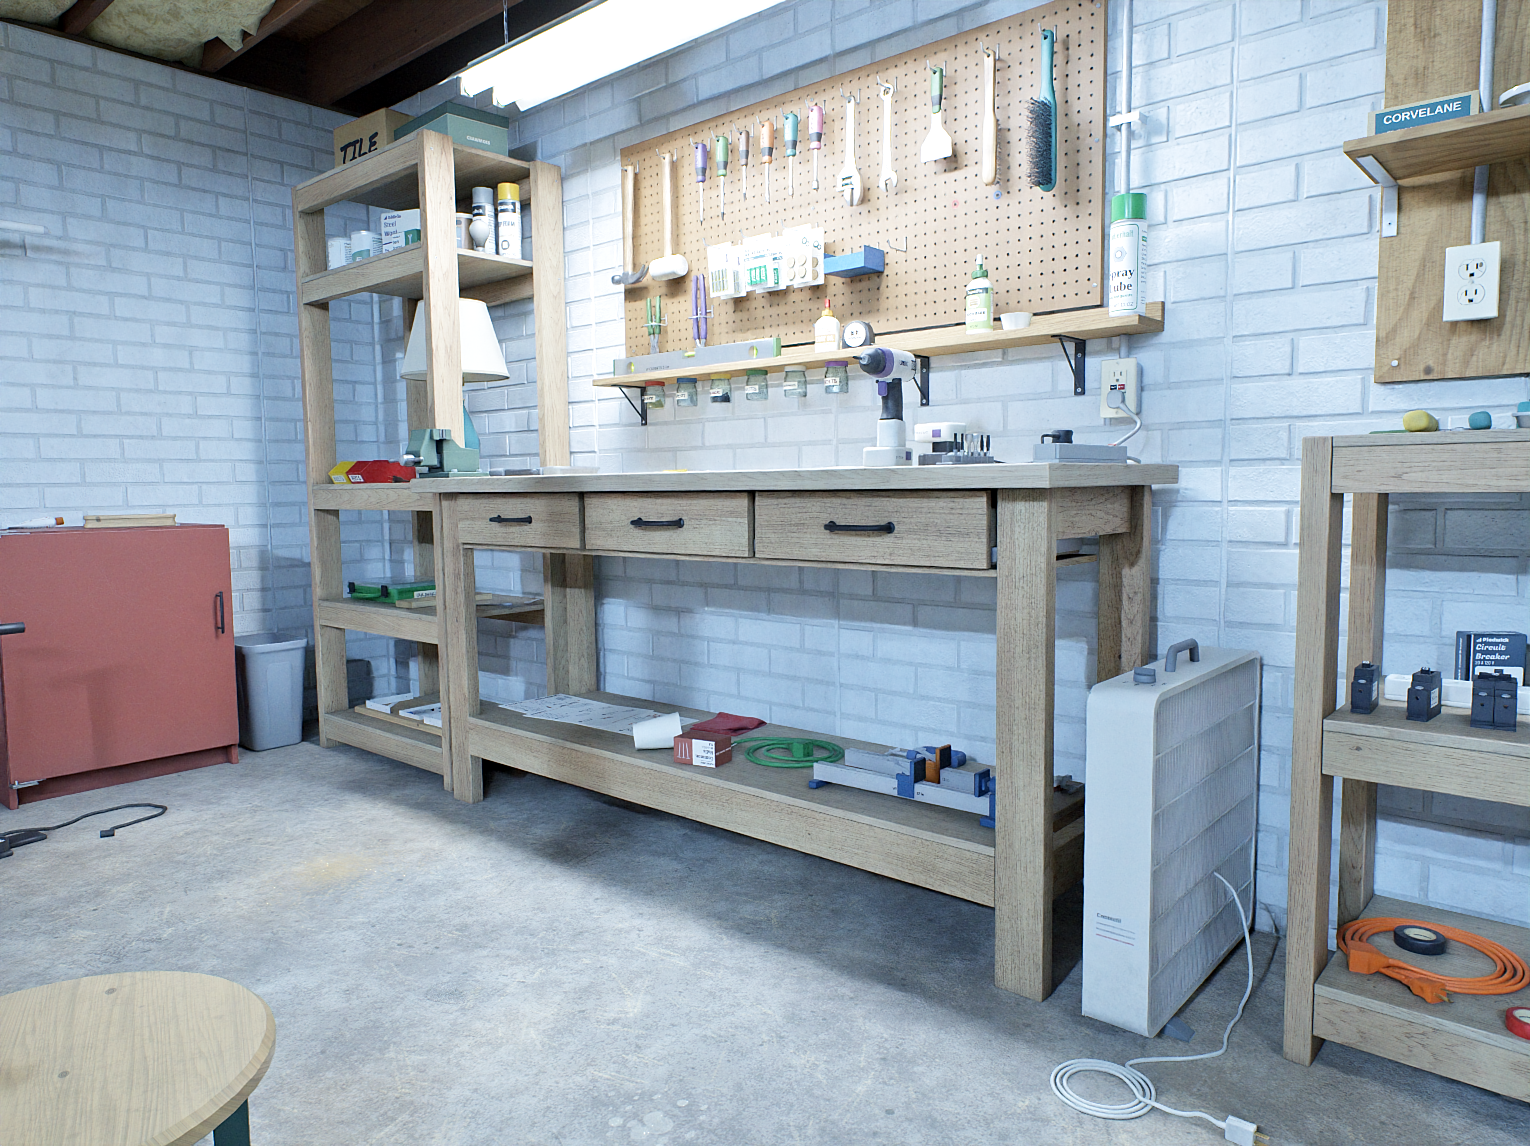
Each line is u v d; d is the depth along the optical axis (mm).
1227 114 1871
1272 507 1874
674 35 2246
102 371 3256
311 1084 1488
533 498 2476
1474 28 1605
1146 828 1502
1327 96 1763
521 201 3180
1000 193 2150
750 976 1795
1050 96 2019
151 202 3342
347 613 3239
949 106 2213
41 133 3109
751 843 2457
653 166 2826
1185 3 1904
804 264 2405
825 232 2460
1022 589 1655
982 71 2156
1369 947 1520
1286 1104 1408
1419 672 1459
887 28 2330
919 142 2269
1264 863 1925
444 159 2798
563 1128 1378
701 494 2099
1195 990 1724
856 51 2390
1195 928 1678
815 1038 1592
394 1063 1539
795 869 2288
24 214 3083
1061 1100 1425
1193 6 1895
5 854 2429
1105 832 1544
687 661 2926
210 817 2710
